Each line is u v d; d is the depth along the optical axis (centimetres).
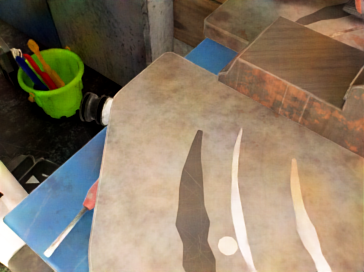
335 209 25.4
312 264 23.3
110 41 108.0
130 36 100.1
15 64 120.6
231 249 23.7
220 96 31.6
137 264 23.3
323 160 27.8
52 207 35.3
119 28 100.9
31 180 89.0
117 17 98.2
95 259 23.5
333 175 27.0
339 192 26.2
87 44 117.7
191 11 94.2
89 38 114.5
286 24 31.5
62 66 118.7
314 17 37.8
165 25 101.4
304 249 23.8
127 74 114.2
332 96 26.7
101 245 24.0
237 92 31.8
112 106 30.9
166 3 96.6
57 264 32.2
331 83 27.5
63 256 32.6
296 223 24.8
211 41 49.4
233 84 31.4
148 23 95.0
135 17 93.3
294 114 29.2
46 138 114.1
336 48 29.7
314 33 30.8
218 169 27.3
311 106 27.5
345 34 36.3
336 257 23.5
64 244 33.2
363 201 25.8
